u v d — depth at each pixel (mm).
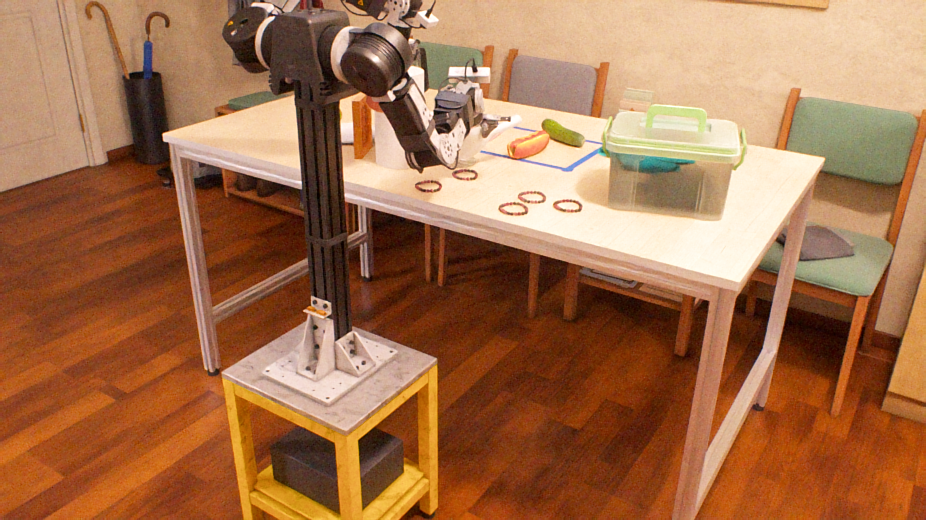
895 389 2318
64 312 2885
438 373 2565
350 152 2056
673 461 2189
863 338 2684
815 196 2686
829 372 2597
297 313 2904
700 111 1664
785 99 2626
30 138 4008
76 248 3381
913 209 2529
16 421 2303
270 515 1982
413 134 1459
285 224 3644
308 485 1810
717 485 2103
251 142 2123
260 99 3758
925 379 2258
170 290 3050
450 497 2051
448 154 1511
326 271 1630
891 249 2441
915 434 2306
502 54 3162
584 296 3053
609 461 2186
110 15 4204
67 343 2694
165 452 2192
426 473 1911
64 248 3379
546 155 2056
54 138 4113
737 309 2976
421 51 2335
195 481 2089
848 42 2458
